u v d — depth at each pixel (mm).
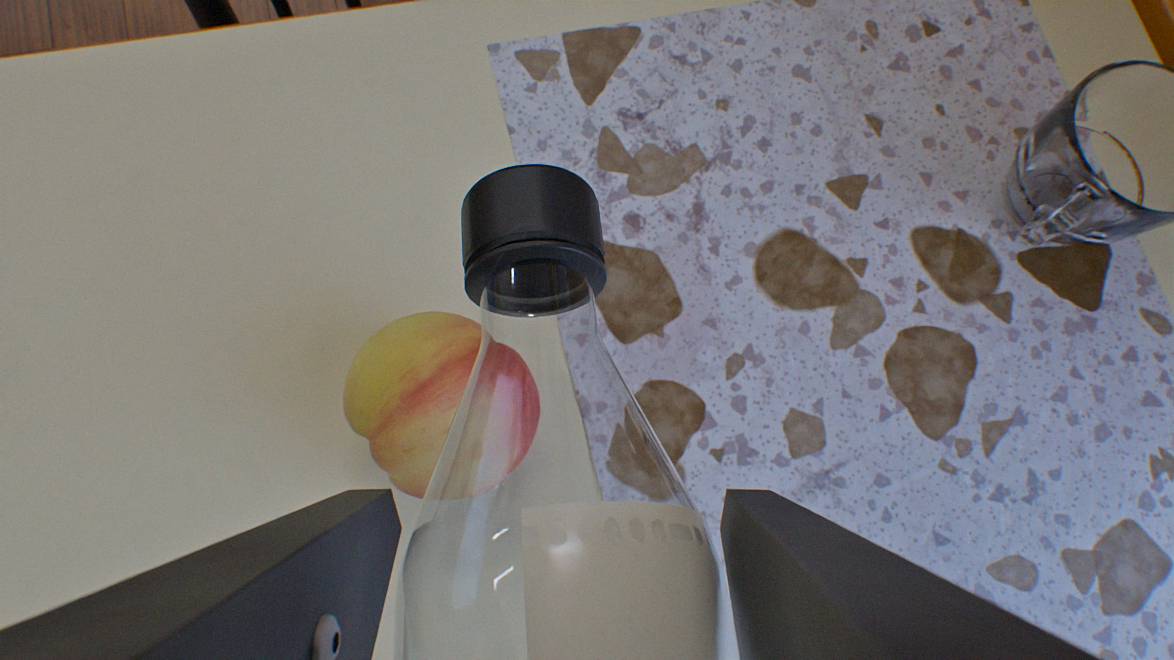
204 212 385
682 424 380
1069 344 414
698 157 422
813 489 378
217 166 392
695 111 429
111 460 350
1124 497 394
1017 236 429
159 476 350
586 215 144
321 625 84
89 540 340
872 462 385
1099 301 423
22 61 397
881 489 382
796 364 395
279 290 378
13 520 339
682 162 420
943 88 450
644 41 438
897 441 389
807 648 70
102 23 1216
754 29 448
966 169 437
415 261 390
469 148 410
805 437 385
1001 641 54
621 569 100
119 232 378
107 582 336
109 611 61
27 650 53
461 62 423
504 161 410
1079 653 52
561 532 101
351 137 404
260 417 361
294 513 97
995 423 397
